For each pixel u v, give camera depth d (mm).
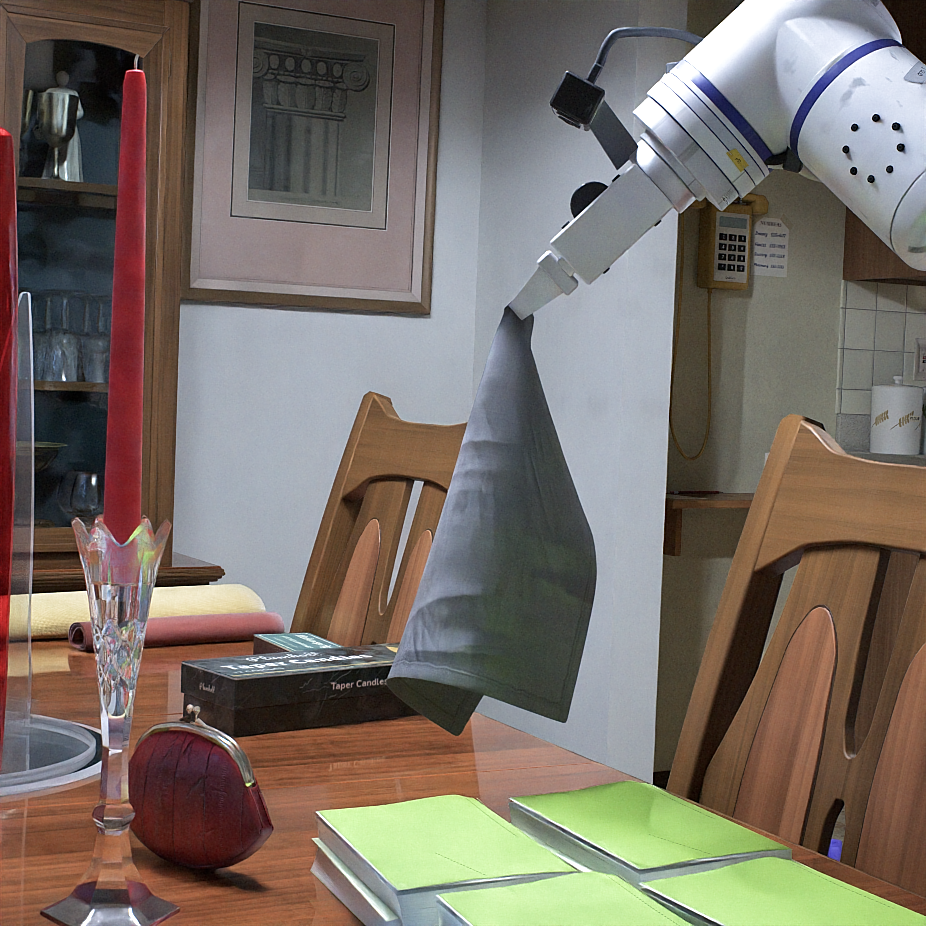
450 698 1263
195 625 2017
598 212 1168
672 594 4323
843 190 1118
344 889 1056
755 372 4410
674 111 1152
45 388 3151
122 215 988
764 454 4441
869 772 1280
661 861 1024
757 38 1139
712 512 4369
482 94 3967
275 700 1542
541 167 3742
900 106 1083
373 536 2055
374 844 1040
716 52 1152
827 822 1314
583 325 3589
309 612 2133
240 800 1078
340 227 3793
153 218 3183
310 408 3801
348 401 3846
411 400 3924
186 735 1112
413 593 1929
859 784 1287
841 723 1321
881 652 4388
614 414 3484
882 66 1100
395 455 2053
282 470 3777
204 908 1031
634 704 3523
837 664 1342
